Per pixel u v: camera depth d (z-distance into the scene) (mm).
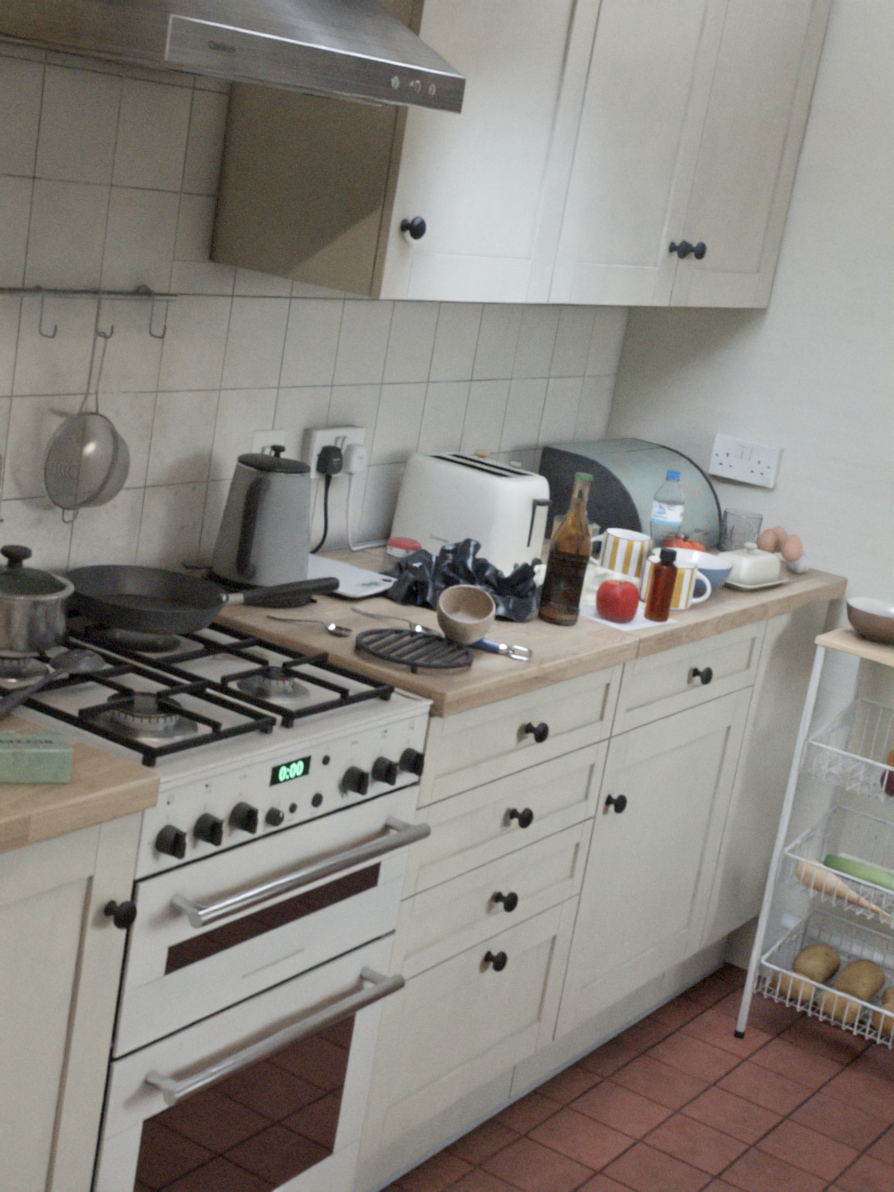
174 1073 2402
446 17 2765
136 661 2630
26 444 2742
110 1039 2278
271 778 2418
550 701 3017
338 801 2569
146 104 2769
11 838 2005
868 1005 3701
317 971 2628
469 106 2886
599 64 3155
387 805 2668
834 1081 3747
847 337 3916
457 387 3667
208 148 2902
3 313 2641
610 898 3441
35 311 2690
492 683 2798
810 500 3996
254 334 3108
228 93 2908
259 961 2498
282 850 2474
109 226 2768
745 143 3702
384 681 2752
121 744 2291
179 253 2908
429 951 2896
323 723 2540
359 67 2365
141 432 2941
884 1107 3677
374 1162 3067
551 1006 3328
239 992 2478
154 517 3019
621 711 3251
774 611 3667
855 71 3851
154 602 2833
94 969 2216
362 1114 2844
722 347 4069
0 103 2543
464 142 2900
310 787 2501
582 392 4093
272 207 2896
